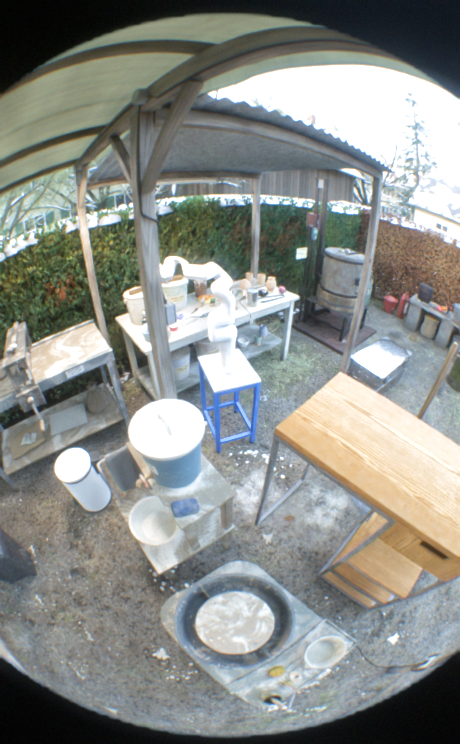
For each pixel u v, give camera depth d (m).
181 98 0.362
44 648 0.599
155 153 0.536
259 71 0.313
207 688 0.646
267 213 2.870
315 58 0.197
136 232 0.791
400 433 0.929
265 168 1.990
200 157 1.448
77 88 0.271
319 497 1.728
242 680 0.532
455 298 3.254
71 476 1.362
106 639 0.863
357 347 3.259
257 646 0.626
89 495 1.482
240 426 2.278
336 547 1.413
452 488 0.688
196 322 2.108
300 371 2.863
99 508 1.596
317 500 1.711
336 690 0.492
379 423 0.979
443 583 0.522
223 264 3.091
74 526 1.487
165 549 1.096
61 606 0.972
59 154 0.946
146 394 2.587
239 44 0.162
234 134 0.928
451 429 2.090
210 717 0.378
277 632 0.743
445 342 3.220
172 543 1.125
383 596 0.898
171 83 0.335
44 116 0.351
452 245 2.853
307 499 1.724
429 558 0.576
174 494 0.960
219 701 0.543
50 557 1.251
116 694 0.451
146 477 0.969
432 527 0.593
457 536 0.530
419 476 0.762
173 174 1.804
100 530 1.498
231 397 2.557
